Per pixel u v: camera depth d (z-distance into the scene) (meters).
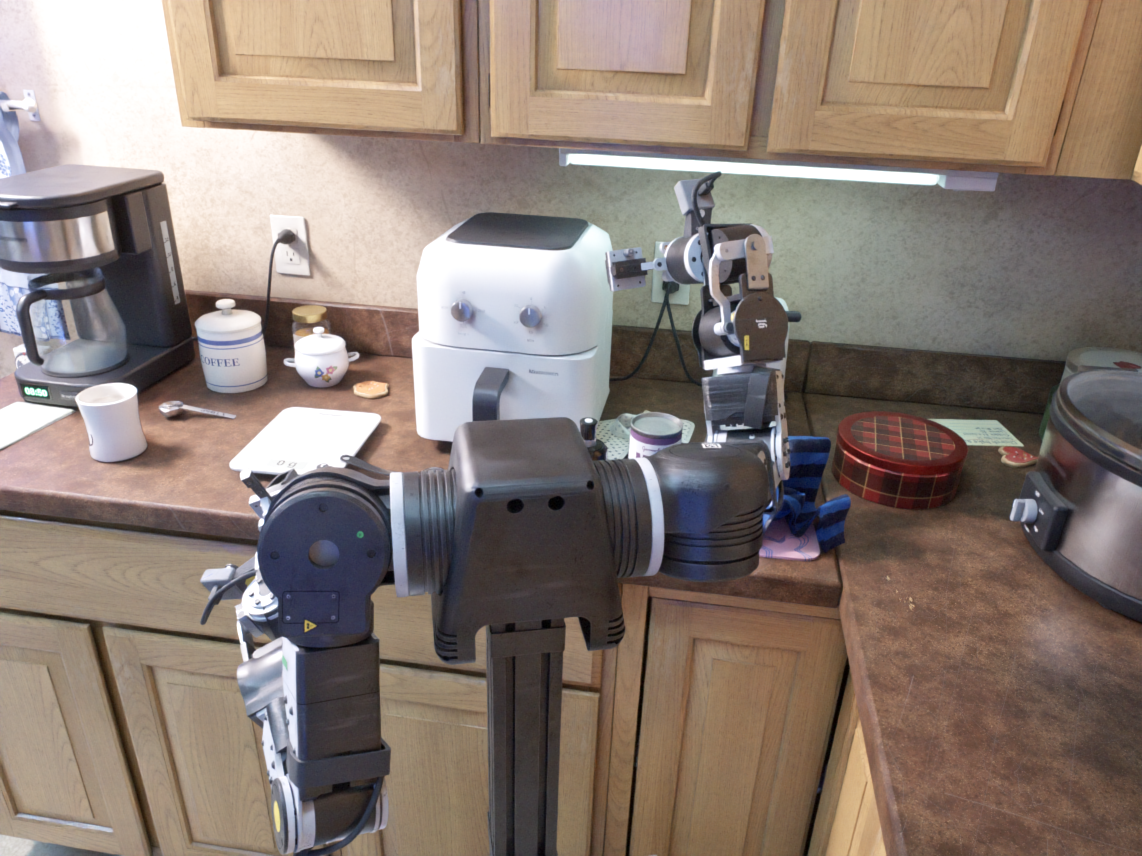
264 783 1.440
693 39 1.120
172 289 1.572
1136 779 0.815
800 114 1.134
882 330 1.571
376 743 0.674
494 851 0.830
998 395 1.569
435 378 1.297
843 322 1.576
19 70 1.608
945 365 1.560
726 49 1.114
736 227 0.909
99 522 1.269
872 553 1.146
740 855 1.373
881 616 1.026
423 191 1.590
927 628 1.008
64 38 1.569
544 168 1.538
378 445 1.379
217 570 0.892
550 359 1.251
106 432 1.279
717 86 1.135
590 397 1.290
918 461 1.230
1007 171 1.145
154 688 1.385
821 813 1.260
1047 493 1.108
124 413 1.281
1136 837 0.757
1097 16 1.057
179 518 1.199
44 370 1.473
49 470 1.273
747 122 1.150
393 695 1.301
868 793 1.026
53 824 1.578
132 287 1.545
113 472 1.274
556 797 0.807
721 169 1.250
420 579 0.650
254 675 0.768
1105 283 1.477
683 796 1.345
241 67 1.227
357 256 1.665
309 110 1.231
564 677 1.233
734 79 1.128
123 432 1.290
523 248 1.233
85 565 1.282
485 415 1.225
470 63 1.190
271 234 1.673
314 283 1.704
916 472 1.222
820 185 1.479
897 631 1.001
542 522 0.633
